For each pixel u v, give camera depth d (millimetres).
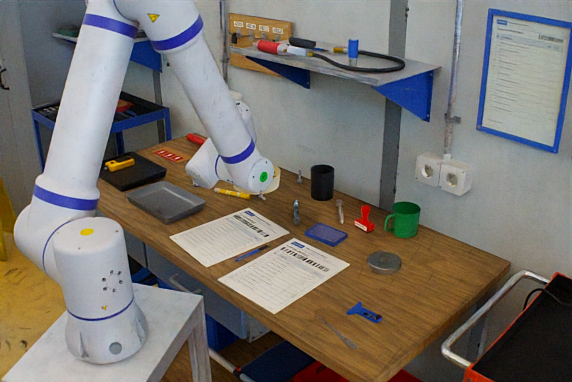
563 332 1263
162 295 1470
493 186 1554
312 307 1403
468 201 1630
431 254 1615
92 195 1301
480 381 1105
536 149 1424
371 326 1332
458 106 1561
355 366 1210
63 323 1355
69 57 2822
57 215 1256
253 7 2039
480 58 1465
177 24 1194
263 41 1695
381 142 1804
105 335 1219
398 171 1789
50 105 2643
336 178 1999
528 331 1275
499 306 1651
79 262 1137
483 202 1593
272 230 1746
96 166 1305
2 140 3353
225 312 1572
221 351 2291
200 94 1339
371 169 1869
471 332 1674
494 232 1594
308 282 1497
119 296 1213
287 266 1567
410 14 1580
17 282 3029
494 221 1584
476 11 1429
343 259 1599
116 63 1262
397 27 1624
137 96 2847
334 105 1902
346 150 1924
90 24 1234
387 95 1474
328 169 1950
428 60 1585
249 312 1422
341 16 1763
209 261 1590
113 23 1233
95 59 1236
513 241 1555
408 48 1622
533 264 1527
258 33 2033
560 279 1417
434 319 1349
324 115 1949
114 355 1228
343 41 1789
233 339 2335
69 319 1241
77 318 1207
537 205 1468
